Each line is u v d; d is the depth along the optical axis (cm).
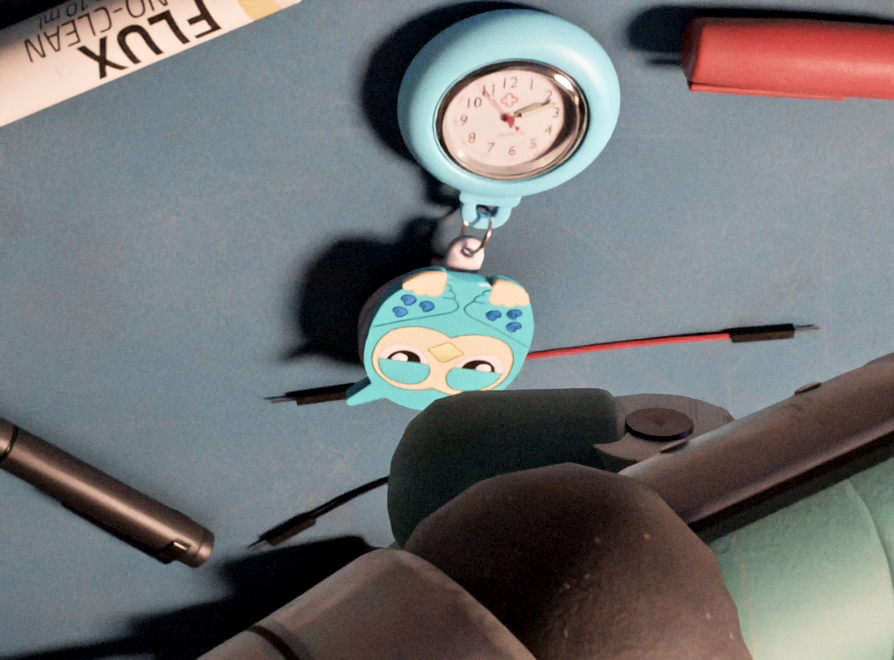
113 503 40.8
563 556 10.7
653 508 11.3
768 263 37.7
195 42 30.8
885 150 35.6
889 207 36.7
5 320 37.6
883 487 11.7
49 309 37.4
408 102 32.8
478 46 31.9
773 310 38.8
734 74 32.2
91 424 40.1
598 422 17.3
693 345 39.4
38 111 33.6
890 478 11.8
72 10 30.8
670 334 39.1
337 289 37.5
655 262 37.5
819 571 11.4
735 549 11.3
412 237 36.5
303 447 41.2
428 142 33.3
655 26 33.0
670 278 37.9
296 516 43.0
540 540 10.8
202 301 37.5
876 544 11.6
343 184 35.4
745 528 11.4
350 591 10.8
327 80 33.5
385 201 35.8
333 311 38.0
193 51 32.8
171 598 45.2
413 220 36.2
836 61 32.2
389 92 33.8
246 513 42.8
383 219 36.1
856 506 11.6
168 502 42.3
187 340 38.3
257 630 10.8
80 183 34.9
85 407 39.7
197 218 35.8
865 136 35.3
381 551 11.3
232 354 38.7
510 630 10.6
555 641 10.5
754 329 39.0
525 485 11.3
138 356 38.6
